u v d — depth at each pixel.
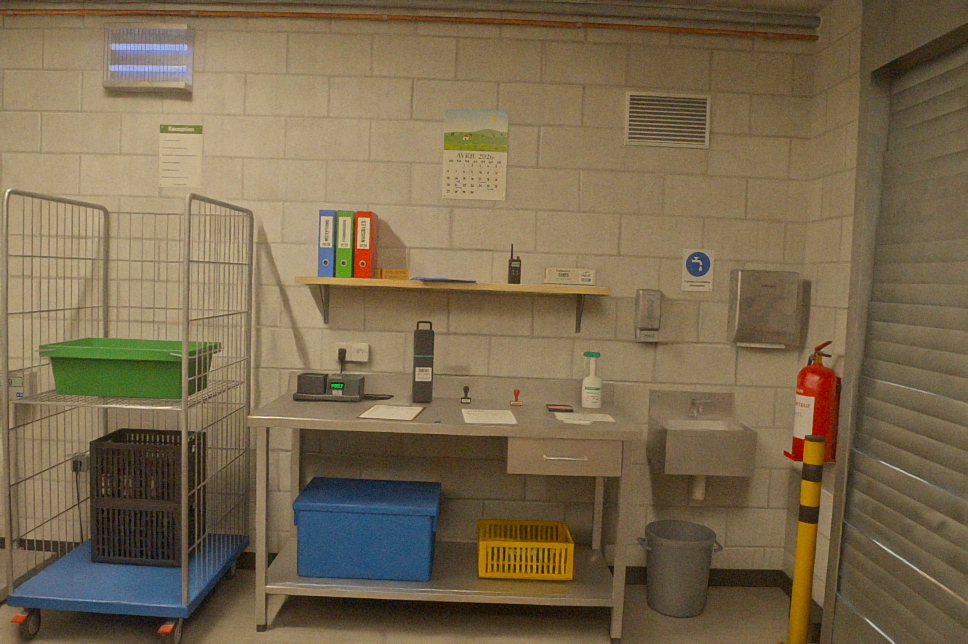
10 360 3.592
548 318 3.580
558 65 3.501
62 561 3.137
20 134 3.519
